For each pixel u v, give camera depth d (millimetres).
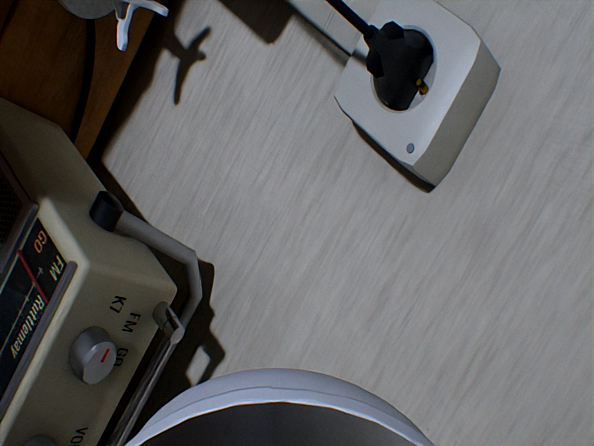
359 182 434
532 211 373
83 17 480
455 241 394
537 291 365
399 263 411
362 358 416
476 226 389
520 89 386
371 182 429
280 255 459
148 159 540
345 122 446
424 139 370
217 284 485
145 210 534
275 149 474
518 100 386
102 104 543
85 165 482
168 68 543
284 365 445
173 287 423
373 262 421
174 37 544
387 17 394
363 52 399
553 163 370
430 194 407
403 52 364
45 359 371
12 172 407
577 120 366
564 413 349
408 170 417
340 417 86
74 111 527
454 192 399
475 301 383
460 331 385
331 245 439
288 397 90
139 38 539
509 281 374
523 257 372
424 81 392
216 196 497
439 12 376
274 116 478
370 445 82
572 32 374
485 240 385
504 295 375
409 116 377
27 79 486
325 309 435
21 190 399
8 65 471
